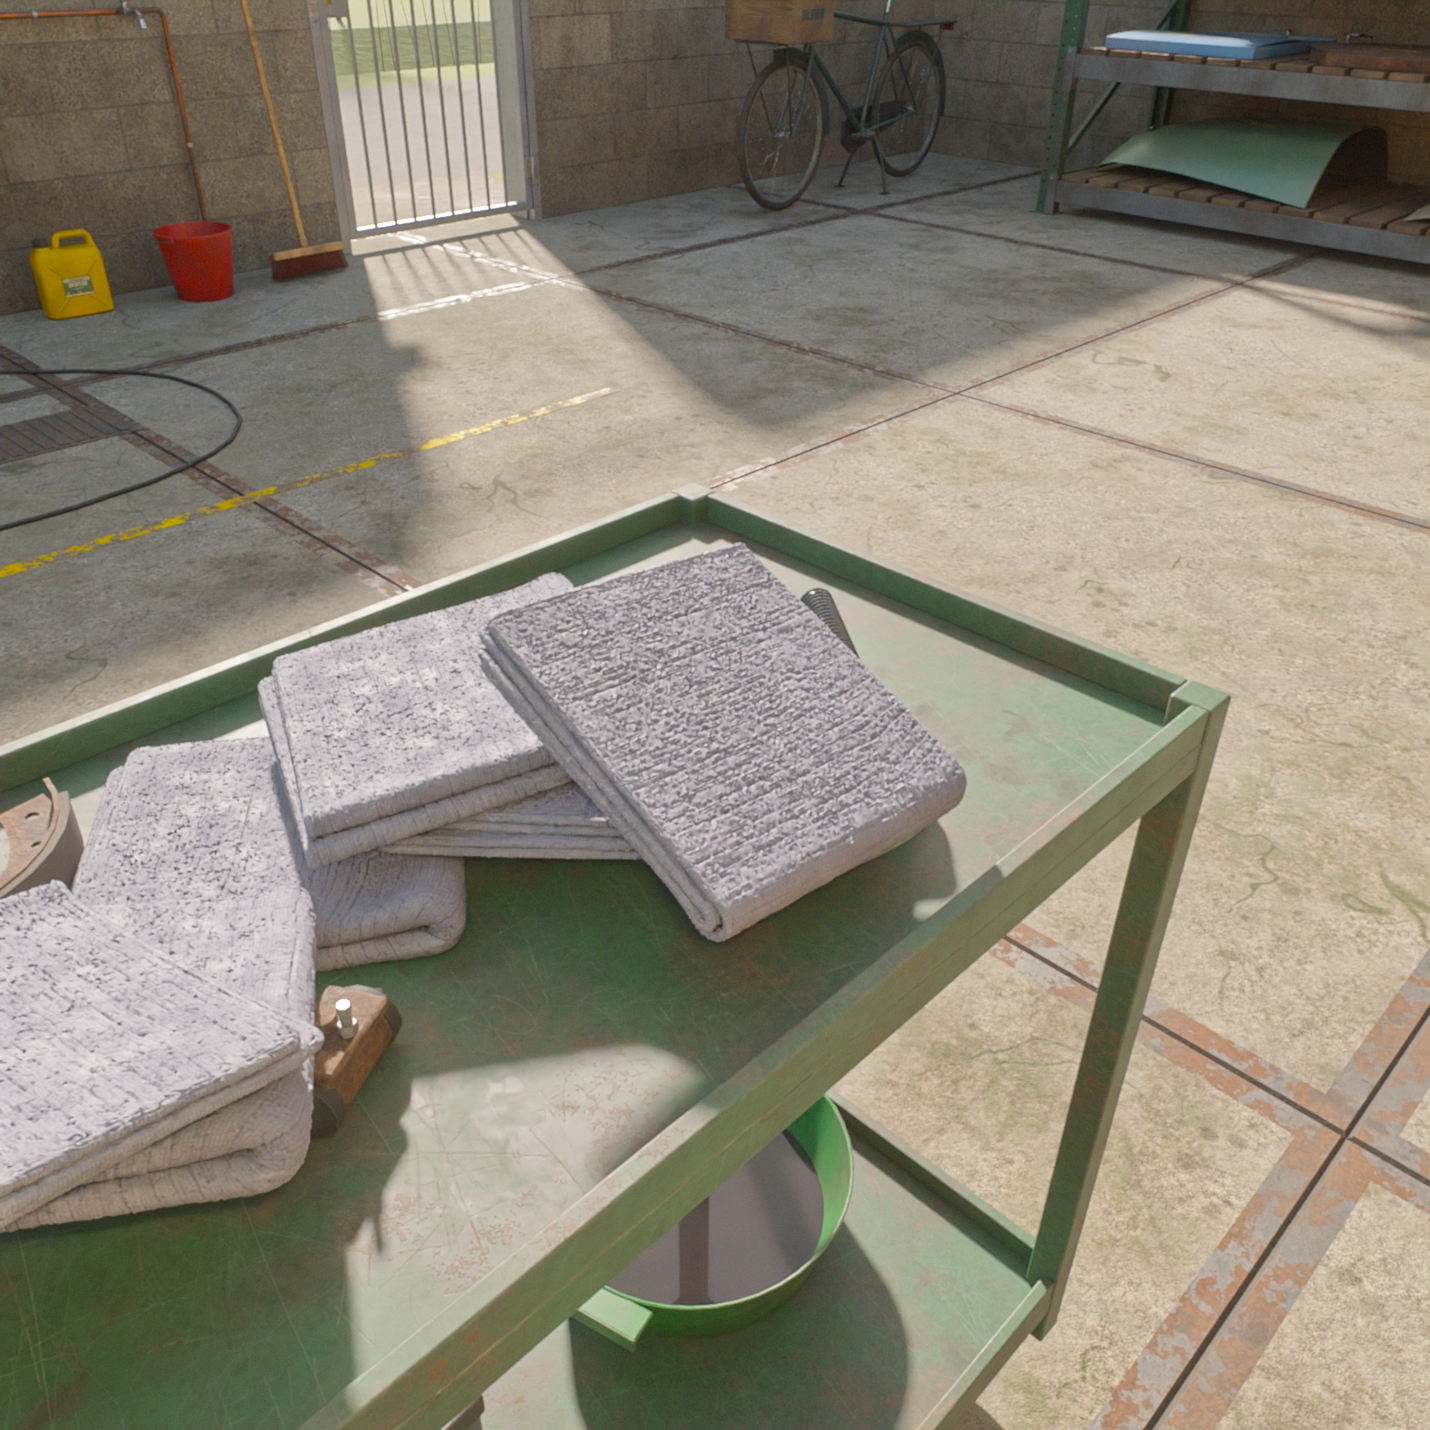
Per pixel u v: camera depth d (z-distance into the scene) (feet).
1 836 2.323
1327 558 9.602
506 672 2.005
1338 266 17.690
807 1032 1.829
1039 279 16.880
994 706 2.740
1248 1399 4.143
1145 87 22.321
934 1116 5.105
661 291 16.143
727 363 13.596
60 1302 1.550
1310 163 18.107
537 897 2.195
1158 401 12.676
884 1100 5.171
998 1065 5.335
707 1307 3.404
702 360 13.678
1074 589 9.115
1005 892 2.147
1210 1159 4.942
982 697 2.771
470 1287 1.486
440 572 9.243
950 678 2.839
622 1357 3.572
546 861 2.278
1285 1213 4.739
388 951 2.029
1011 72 23.964
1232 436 11.841
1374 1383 4.192
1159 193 19.240
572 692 1.999
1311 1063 5.362
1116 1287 4.476
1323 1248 4.616
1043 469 11.086
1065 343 14.363
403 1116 1.794
